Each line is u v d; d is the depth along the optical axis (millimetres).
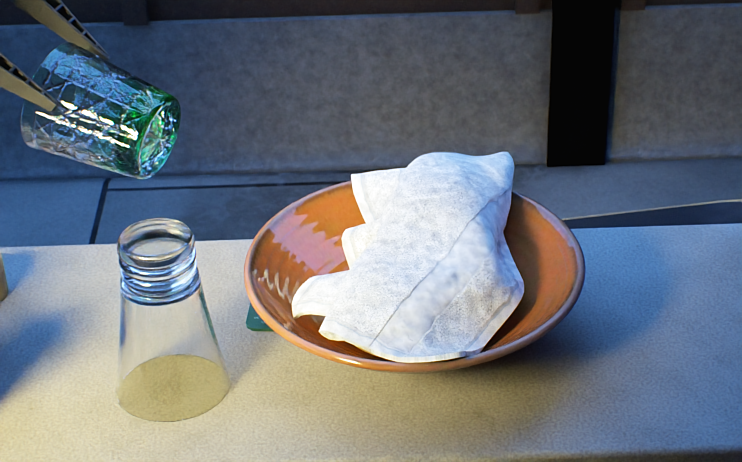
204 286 1401
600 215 2418
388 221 1290
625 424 1229
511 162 1388
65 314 1370
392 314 1207
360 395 1267
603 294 1377
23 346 1332
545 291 1293
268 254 1322
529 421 1235
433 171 1326
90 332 1347
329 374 1290
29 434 1235
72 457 1211
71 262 1438
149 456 1210
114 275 1419
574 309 1360
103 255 1447
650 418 1235
